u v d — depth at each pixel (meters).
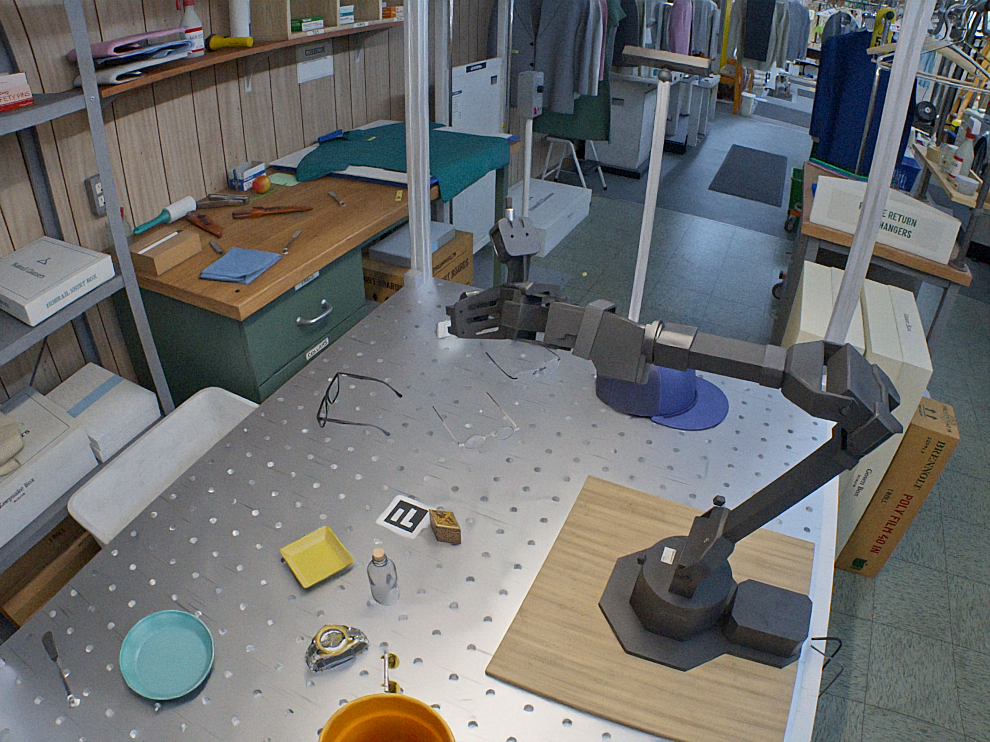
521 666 0.749
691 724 0.672
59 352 1.515
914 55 0.838
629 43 3.806
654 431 1.149
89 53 0.977
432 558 0.906
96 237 1.535
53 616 0.758
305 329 1.573
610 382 1.180
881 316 1.518
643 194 4.545
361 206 1.751
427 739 0.607
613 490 1.009
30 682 0.657
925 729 1.301
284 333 1.501
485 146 2.135
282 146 2.137
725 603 0.813
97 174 1.460
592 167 4.324
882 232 1.703
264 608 0.815
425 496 1.008
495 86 2.892
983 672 1.418
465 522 0.966
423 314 1.474
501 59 2.842
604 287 3.290
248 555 0.890
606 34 3.356
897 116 0.914
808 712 0.681
